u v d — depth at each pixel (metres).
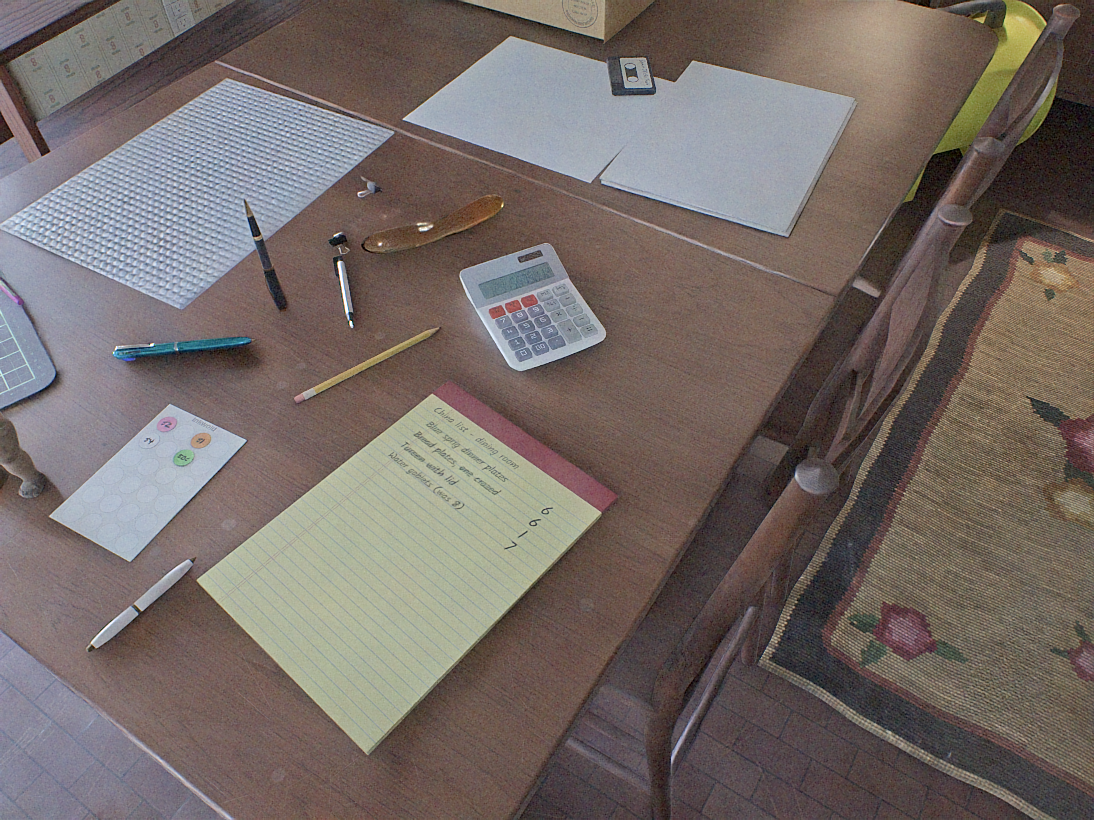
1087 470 1.696
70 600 0.700
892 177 1.073
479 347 0.885
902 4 1.383
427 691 0.642
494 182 1.075
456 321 0.911
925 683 1.416
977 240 2.178
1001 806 1.298
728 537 1.093
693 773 1.334
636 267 0.965
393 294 0.940
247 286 0.951
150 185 1.078
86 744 1.373
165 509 0.756
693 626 0.779
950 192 0.839
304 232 1.013
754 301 0.926
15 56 1.251
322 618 0.680
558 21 1.322
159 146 1.129
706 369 0.862
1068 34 2.247
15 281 0.961
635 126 1.155
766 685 1.425
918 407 1.799
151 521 0.748
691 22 1.350
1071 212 2.250
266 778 0.607
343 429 0.816
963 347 1.914
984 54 1.274
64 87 2.002
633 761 1.347
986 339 1.935
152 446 0.802
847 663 1.437
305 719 0.634
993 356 1.901
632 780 1.189
